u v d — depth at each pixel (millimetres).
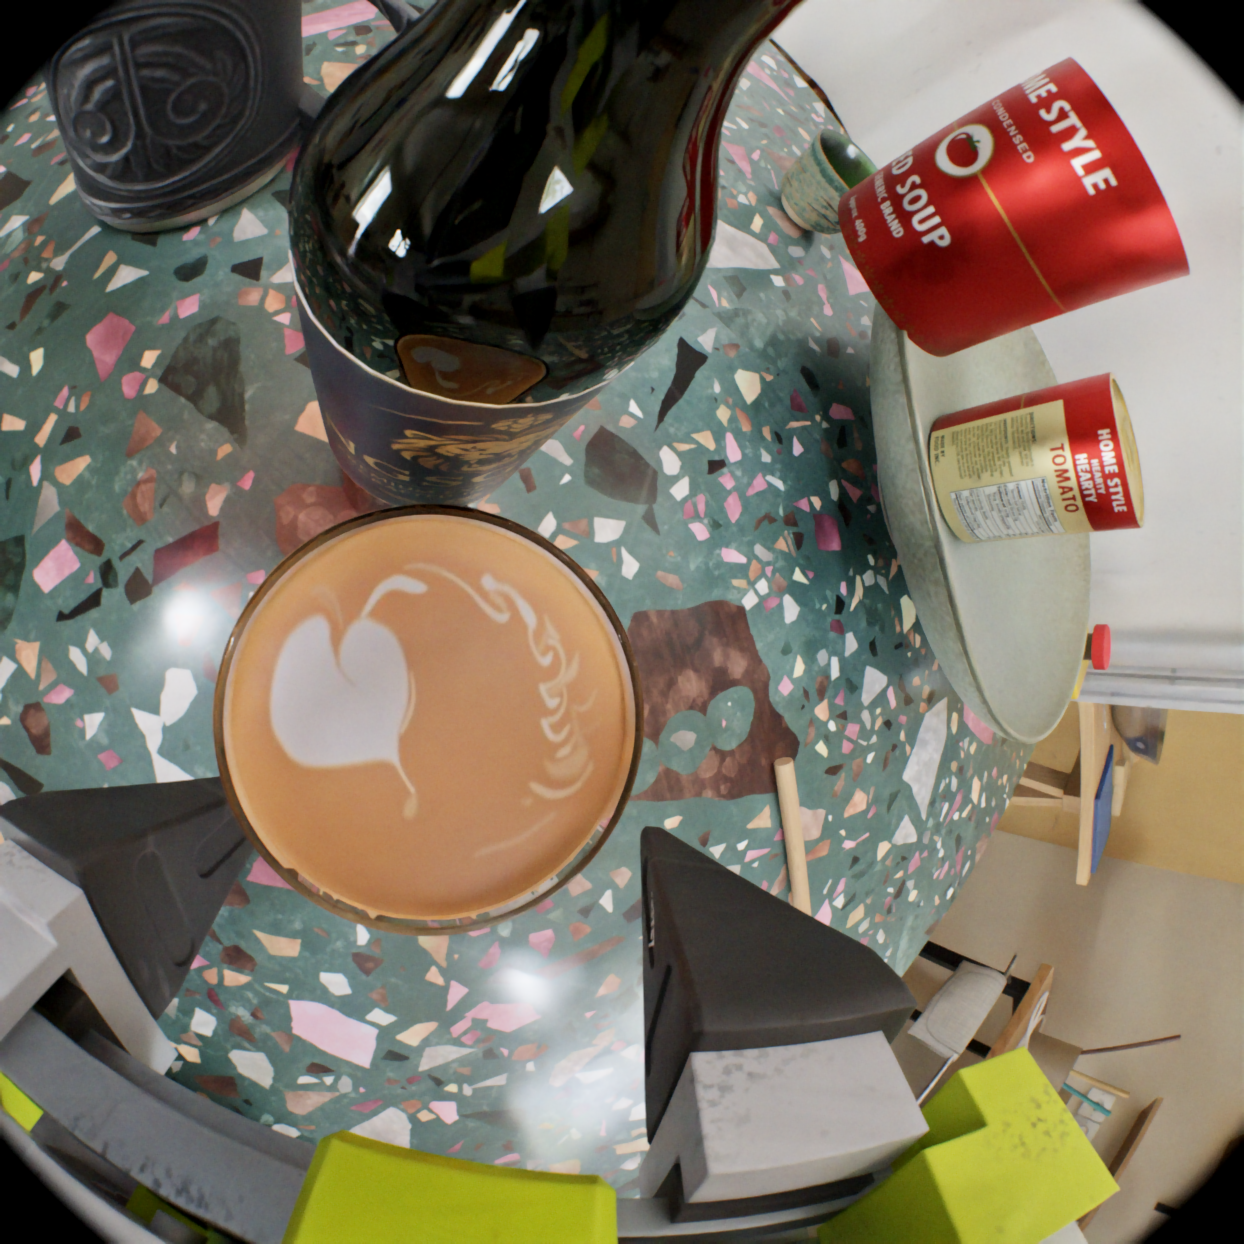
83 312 90
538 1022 170
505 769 89
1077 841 1216
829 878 246
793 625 228
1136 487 177
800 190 212
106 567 105
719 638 208
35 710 90
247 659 69
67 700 97
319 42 110
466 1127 151
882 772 264
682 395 200
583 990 179
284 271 126
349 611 77
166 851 54
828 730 240
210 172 88
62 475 94
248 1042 115
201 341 115
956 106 210
